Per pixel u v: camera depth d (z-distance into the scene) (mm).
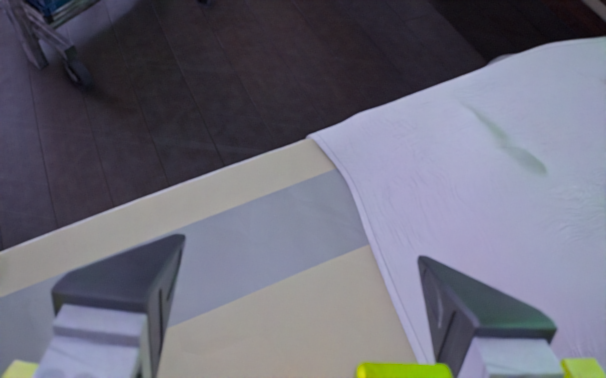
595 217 512
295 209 570
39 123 1565
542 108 630
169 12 1888
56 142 1526
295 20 1882
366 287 524
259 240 547
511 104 638
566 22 1962
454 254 517
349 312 508
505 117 623
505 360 127
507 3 2025
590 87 656
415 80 1735
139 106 1618
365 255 544
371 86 1707
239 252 538
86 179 1455
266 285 520
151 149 1524
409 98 669
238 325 495
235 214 563
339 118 1622
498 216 509
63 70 1701
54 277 510
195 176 1478
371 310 510
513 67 712
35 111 1596
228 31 1833
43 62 1679
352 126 628
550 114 626
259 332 493
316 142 621
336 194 583
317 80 1711
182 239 177
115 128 1564
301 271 531
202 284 517
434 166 562
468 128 594
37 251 524
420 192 558
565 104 637
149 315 127
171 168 1490
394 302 510
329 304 512
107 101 1625
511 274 481
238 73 1714
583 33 1902
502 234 499
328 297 516
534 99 639
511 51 1854
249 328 494
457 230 520
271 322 499
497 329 134
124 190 1440
